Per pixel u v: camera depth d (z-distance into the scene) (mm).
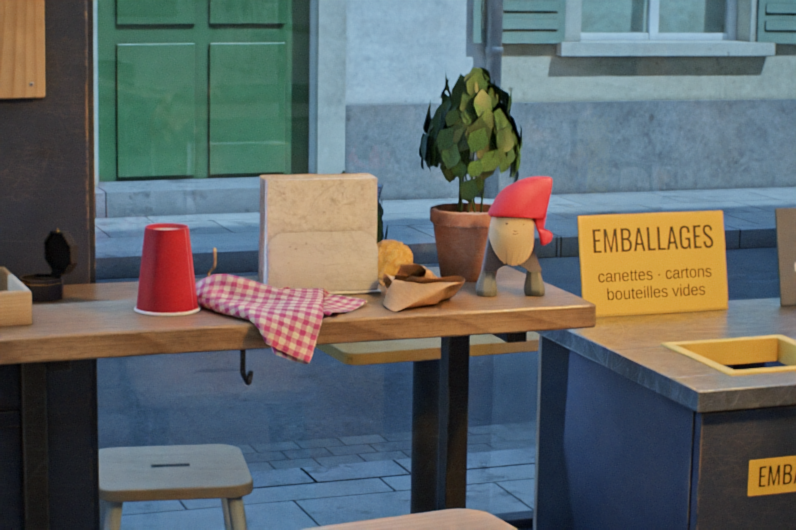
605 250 2984
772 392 2545
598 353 2787
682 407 2569
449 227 2794
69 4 2696
